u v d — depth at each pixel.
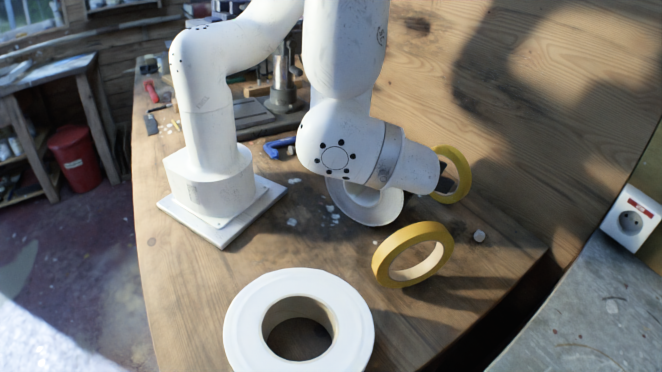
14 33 1.343
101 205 1.677
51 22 1.447
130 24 1.724
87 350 0.941
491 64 0.480
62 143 1.505
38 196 1.660
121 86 1.993
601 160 0.358
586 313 0.258
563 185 0.423
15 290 1.053
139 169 0.573
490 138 0.529
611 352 0.215
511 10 0.411
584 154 0.380
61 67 1.378
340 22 0.226
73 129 1.615
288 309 0.329
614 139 0.333
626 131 0.314
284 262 0.418
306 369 0.248
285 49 0.668
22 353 0.824
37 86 1.541
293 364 0.251
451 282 0.404
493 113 0.508
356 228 0.485
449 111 0.595
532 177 0.472
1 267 1.131
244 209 0.481
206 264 0.400
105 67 1.844
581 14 0.319
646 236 0.286
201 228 0.440
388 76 0.720
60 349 0.904
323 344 0.322
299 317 0.349
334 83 0.256
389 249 0.335
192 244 0.427
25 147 1.346
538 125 0.438
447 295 0.386
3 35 1.294
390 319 0.354
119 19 1.725
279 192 0.527
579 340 0.232
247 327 0.277
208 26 0.347
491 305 0.372
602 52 0.312
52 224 1.475
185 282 0.371
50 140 1.522
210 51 0.340
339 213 0.512
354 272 0.413
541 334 0.243
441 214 0.527
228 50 0.362
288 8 0.376
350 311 0.304
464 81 0.541
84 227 1.503
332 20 0.227
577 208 0.408
